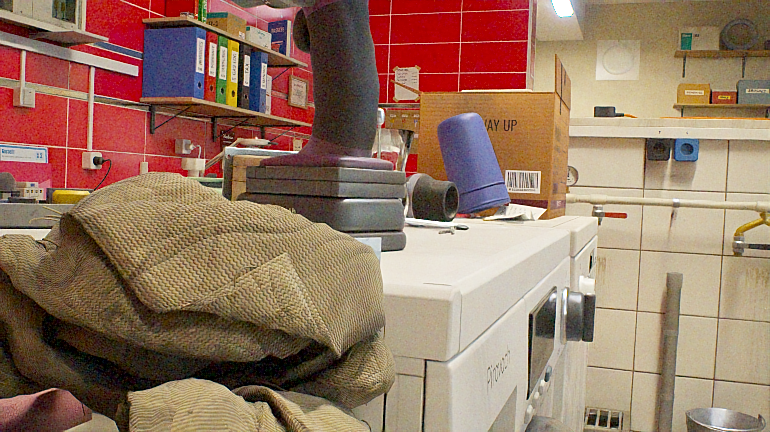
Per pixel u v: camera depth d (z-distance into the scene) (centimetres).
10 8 247.8
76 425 31.8
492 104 120.7
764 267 224.1
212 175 76.2
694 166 230.3
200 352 20.2
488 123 121.0
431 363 29.9
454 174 111.7
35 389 24.4
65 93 286.2
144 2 329.3
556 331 71.0
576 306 74.9
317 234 21.9
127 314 19.7
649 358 236.2
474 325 34.1
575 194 235.4
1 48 255.2
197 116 375.0
